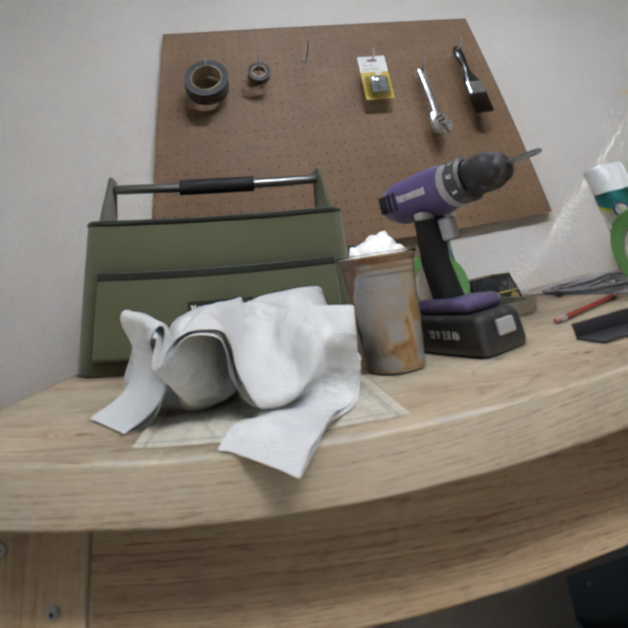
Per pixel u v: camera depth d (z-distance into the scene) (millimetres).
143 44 1128
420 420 217
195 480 193
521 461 198
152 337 284
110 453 208
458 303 369
